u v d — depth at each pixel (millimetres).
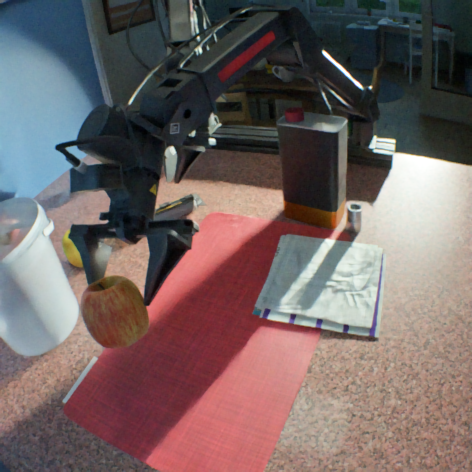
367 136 795
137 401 439
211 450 378
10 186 853
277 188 794
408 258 580
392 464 327
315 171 609
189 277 614
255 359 475
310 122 586
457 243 586
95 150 390
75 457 373
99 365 490
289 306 533
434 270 548
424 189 728
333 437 372
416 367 422
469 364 403
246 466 357
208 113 468
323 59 585
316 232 661
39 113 892
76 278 648
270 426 395
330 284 555
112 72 2188
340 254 603
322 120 588
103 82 1072
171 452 379
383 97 3669
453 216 646
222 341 505
